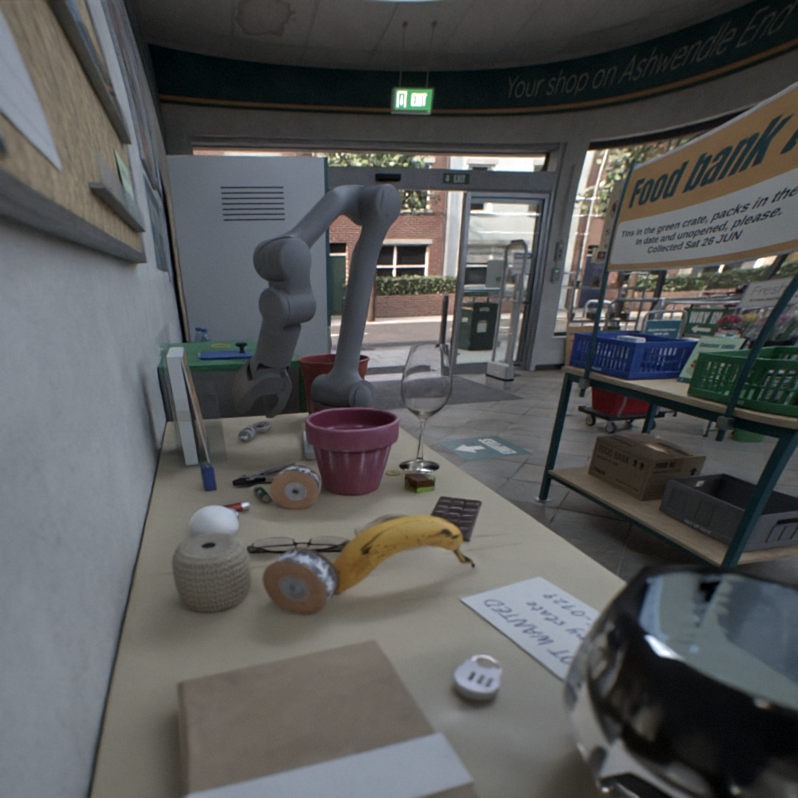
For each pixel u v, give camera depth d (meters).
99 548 0.466
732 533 1.839
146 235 1.408
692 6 5.011
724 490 2.135
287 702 0.367
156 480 0.867
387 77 4.717
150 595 0.545
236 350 1.436
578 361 2.341
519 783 0.330
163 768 0.348
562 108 5.143
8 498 0.284
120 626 0.506
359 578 0.517
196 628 0.490
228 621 0.499
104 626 0.448
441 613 0.503
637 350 2.005
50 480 0.359
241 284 2.806
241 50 4.403
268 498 0.765
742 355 1.761
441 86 4.835
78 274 0.522
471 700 0.399
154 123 2.933
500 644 0.459
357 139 4.895
